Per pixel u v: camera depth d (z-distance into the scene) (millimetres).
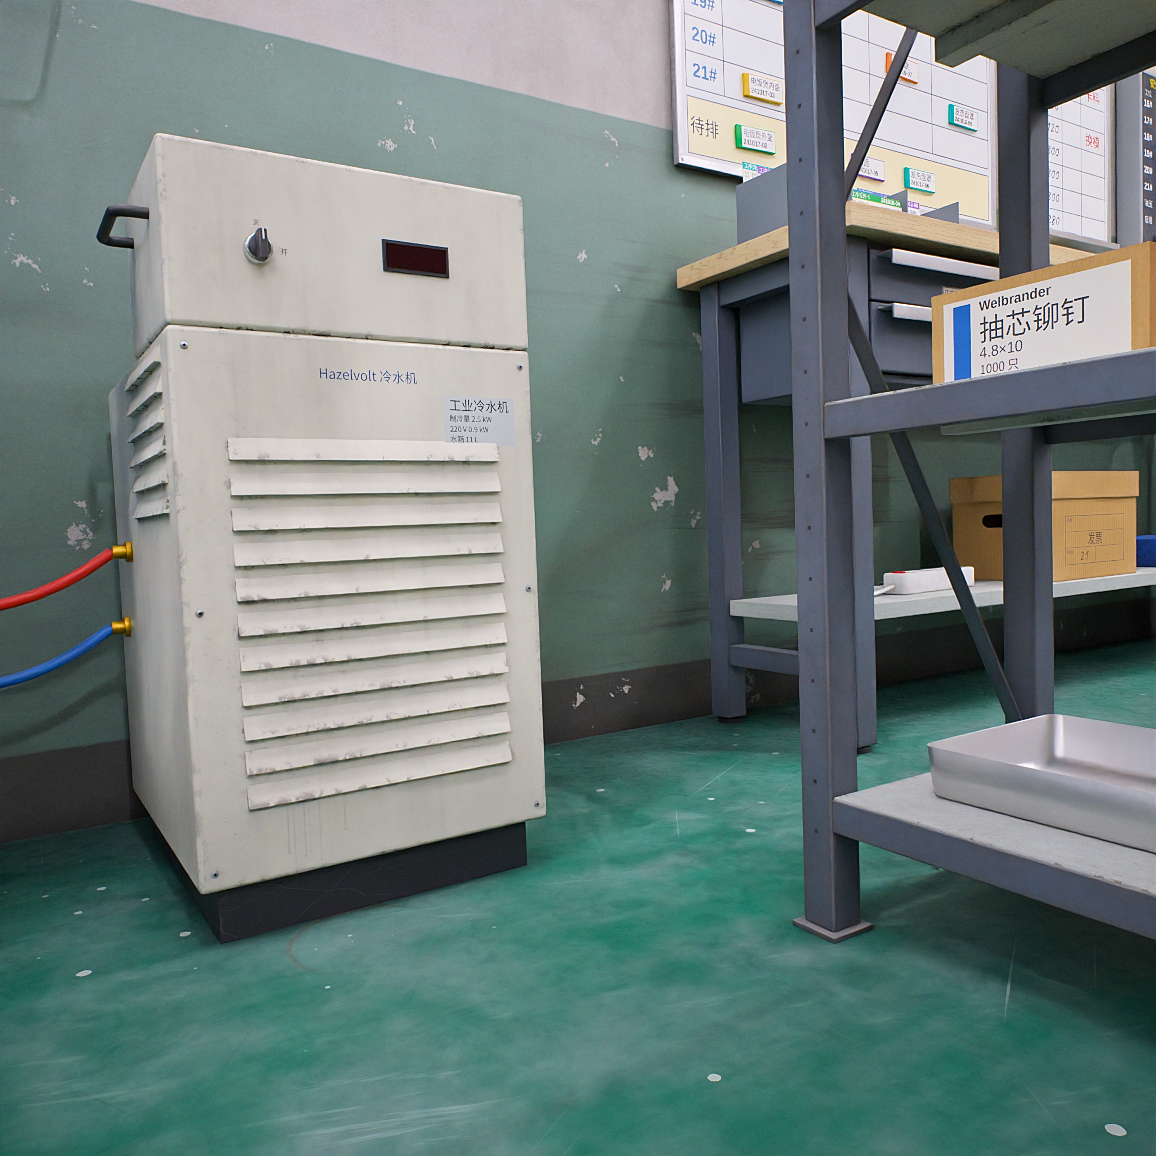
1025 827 807
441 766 1058
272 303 951
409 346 1030
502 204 1086
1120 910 683
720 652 1901
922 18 923
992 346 859
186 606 916
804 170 893
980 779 854
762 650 1808
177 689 967
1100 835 766
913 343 1663
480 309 1075
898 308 1588
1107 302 771
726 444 1871
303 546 972
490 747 1095
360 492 997
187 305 908
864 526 1607
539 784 1133
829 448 899
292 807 975
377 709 1018
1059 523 2039
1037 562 1085
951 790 882
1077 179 2640
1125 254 758
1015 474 1094
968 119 2365
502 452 1095
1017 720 1097
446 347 1055
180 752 975
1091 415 852
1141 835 737
